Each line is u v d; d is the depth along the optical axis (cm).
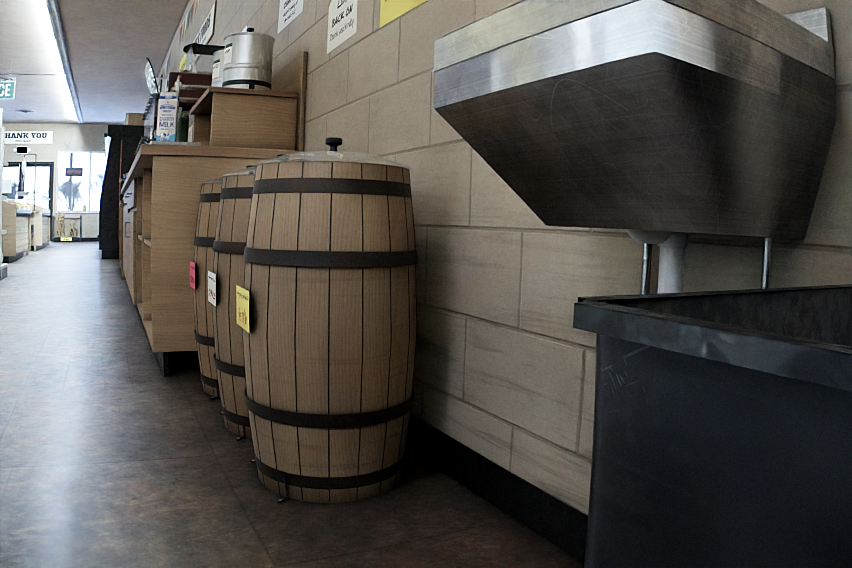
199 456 158.7
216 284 176.7
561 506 116.9
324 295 129.9
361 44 202.2
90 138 1559.7
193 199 237.8
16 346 270.9
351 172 130.8
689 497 26.2
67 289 506.0
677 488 26.9
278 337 131.8
